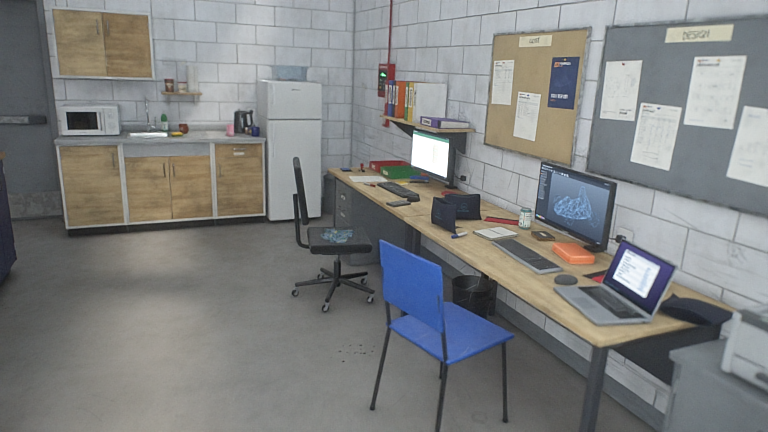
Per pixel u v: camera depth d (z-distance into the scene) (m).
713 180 2.169
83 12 4.643
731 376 1.706
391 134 5.177
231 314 3.489
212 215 5.259
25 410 2.468
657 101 2.388
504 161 3.503
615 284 2.182
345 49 5.956
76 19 4.636
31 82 5.016
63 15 4.592
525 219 3.055
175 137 5.003
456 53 3.971
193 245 4.756
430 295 2.123
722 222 2.160
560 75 2.946
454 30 3.976
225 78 5.536
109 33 4.759
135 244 4.720
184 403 2.566
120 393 2.622
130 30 4.817
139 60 4.906
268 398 2.631
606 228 2.387
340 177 4.343
